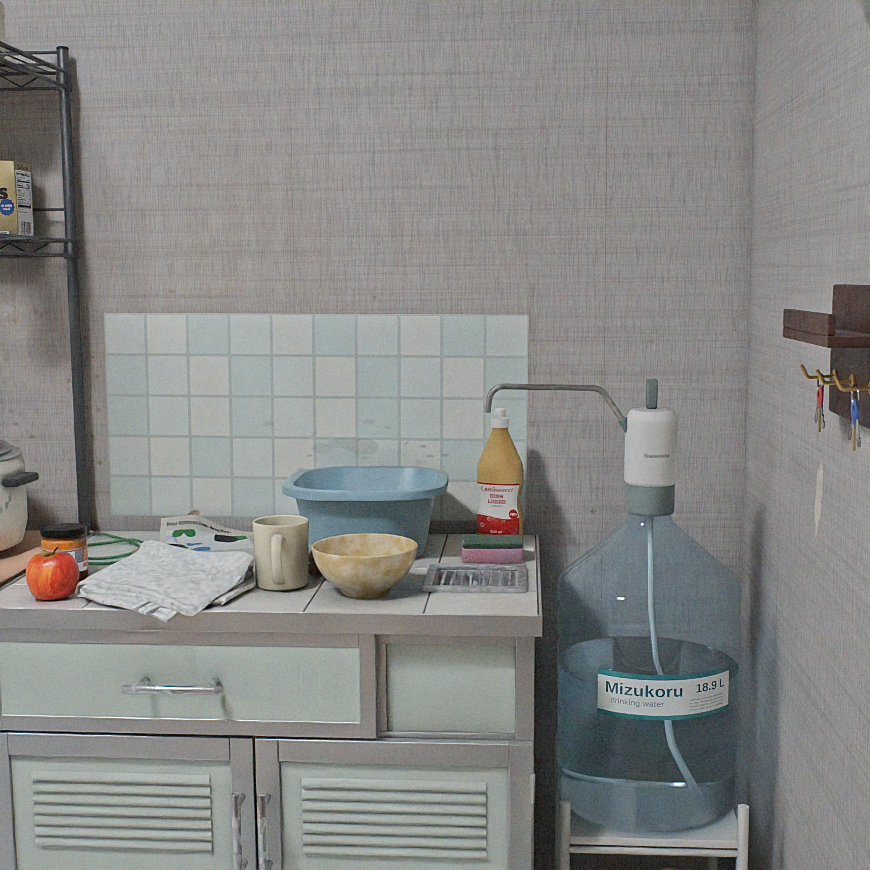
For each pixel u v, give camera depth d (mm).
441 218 2034
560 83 1990
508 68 1993
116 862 1679
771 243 1831
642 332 2034
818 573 1531
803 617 1612
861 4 1340
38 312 2107
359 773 1635
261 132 2037
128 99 2047
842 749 1411
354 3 1998
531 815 1618
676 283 2019
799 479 1639
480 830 1630
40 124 2063
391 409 2083
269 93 2028
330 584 1745
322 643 1608
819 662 1524
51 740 1656
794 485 1670
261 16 2012
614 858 2161
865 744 1316
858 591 1346
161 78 2038
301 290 2068
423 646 1621
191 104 2040
